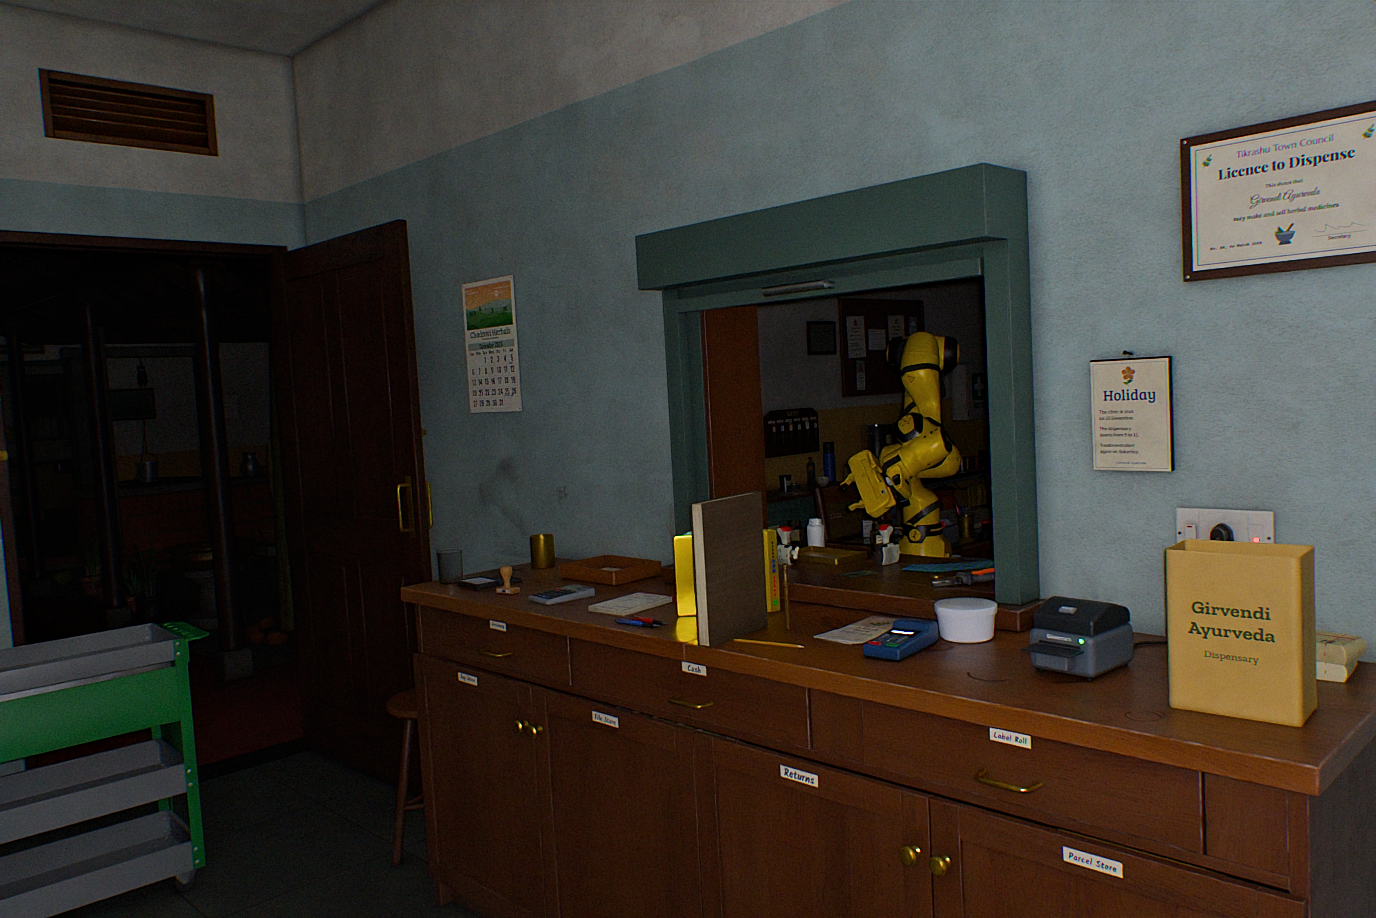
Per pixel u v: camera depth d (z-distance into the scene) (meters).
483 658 2.724
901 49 2.285
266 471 10.118
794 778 1.966
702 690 2.146
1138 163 1.949
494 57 3.340
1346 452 1.750
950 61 2.204
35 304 7.788
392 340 3.666
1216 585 1.517
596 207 3.051
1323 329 1.758
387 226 3.624
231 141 4.173
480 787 2.776
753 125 2.602
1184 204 1.884
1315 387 1.774
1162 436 1.945
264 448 13.284
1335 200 1.717
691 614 2.375
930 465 2.791
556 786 2.529
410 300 3.611
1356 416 1.735
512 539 3.502
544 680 2.549
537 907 2.619
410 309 3.611
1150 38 1.914
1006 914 1.678
